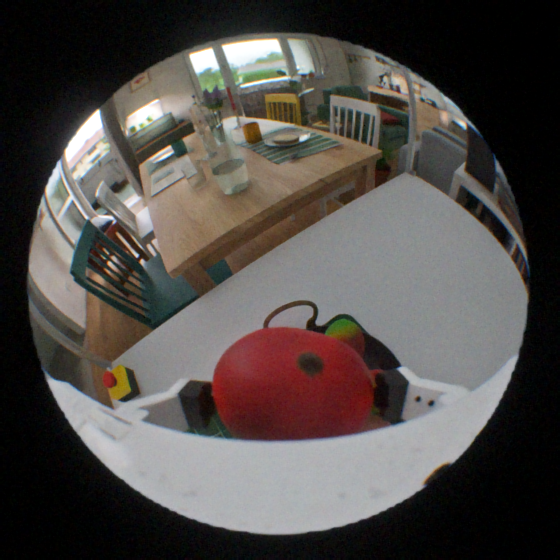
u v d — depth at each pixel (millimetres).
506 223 382
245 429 63
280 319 441
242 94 1787
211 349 432
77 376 1205
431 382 62
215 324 462
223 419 73
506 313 300
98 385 1142
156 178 916
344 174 646
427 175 956
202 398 78
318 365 68
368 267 466
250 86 1702
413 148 550
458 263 417
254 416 62
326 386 65
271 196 595
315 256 510
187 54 1165
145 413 55
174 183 815
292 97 1125
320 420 59
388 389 70
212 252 610
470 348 308
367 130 1537
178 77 1567
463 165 552
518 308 278
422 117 1940
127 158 1948
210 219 594
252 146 849
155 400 65
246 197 617
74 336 1472
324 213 1148
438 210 521
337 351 76
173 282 897
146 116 1806
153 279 937
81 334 1454
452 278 402
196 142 1135
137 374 424
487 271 380
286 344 77
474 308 348
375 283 441
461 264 413
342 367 70
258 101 1869
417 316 381
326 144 744
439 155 779
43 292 914
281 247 545
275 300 467
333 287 457
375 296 426
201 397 77
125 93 1178
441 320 361
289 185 611
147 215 1309
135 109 1593
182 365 422
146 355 449
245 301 480
